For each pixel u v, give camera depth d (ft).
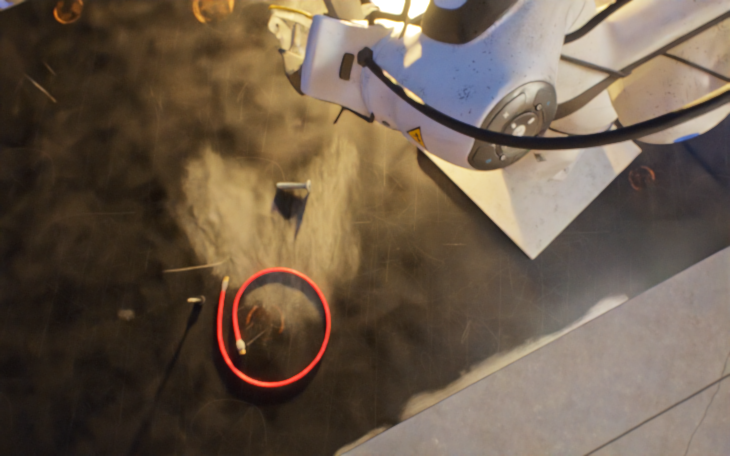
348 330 2.341
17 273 2.403
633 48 0.993
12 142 2.535
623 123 1.427
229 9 2.678
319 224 2.442
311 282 2.365
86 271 2.403
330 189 2.477
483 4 0.802
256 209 2.459
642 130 0.549
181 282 2.390
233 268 2.402
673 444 4.984
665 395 5.076
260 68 2.609
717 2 0.875
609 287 2.374
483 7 0.803
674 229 2.427
